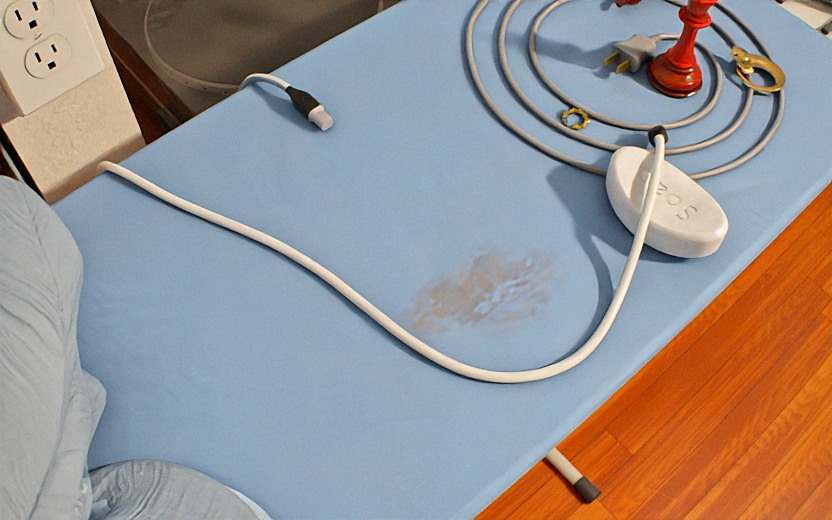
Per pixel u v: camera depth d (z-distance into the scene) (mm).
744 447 1340
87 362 472
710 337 1460
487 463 438
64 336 351
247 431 449
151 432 448
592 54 616
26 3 463
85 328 484
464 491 430
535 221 527
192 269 508
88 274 506
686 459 1331
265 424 451
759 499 1287
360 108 583
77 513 361
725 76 605
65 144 608
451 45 620
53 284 356
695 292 497
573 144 564
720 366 1427
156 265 510
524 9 645
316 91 593
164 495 407
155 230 525
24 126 567
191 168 554
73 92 580
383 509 425
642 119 578
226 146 564
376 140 566
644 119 578
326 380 466
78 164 632
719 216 490
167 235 523
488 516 1284
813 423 1360
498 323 486
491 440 446
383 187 543
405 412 455
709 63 613
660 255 513
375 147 562
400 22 635
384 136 568
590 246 516
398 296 497
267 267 509
